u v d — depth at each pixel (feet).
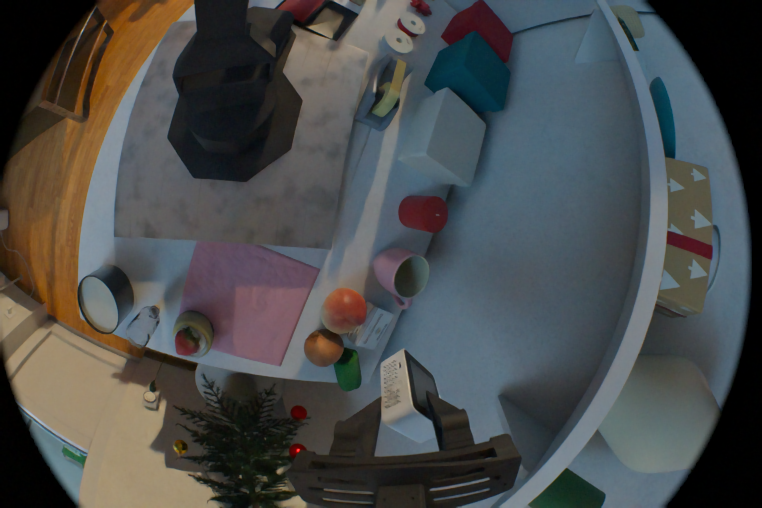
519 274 1.102
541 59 1.057
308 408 2.684
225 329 1.150
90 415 0.957
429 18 1.139
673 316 0.288
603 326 0.641
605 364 0.401
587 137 0.805
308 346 1.252
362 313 1.270
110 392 1.592
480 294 1.285
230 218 0.992
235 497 0.843
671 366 0.191
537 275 1.008
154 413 1.757
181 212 0.858
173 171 0.781
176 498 0.904
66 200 1.261
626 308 0.417
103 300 0.600
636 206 0.562
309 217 1.185
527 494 0.292
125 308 0.718
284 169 1.055
